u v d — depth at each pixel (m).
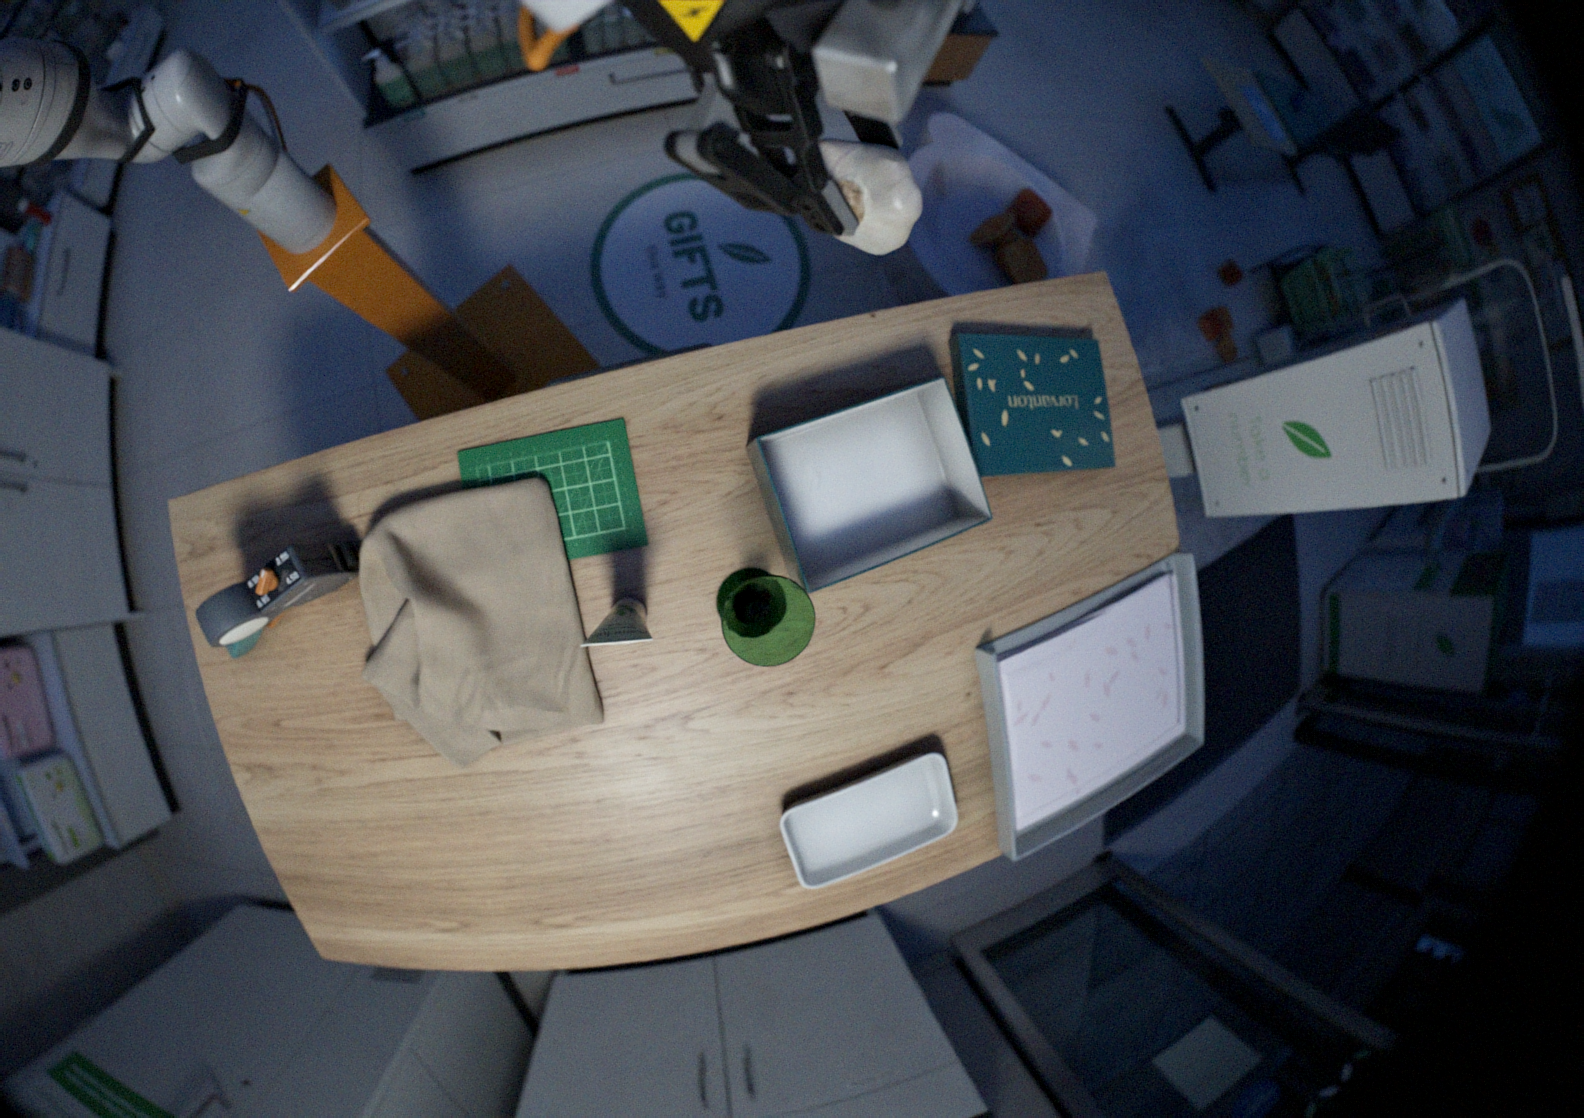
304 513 0.579
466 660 0.531
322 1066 0.538
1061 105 1.650
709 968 1.151
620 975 1.170
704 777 0.547
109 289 1.549
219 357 1.508
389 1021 0.744
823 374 0.601
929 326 0.609
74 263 1.303
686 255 1.543
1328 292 1.258
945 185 1.193
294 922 1.118
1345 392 0.334
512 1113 0.778
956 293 1.111
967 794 0.541
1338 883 1.114
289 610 0.564
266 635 0.560
